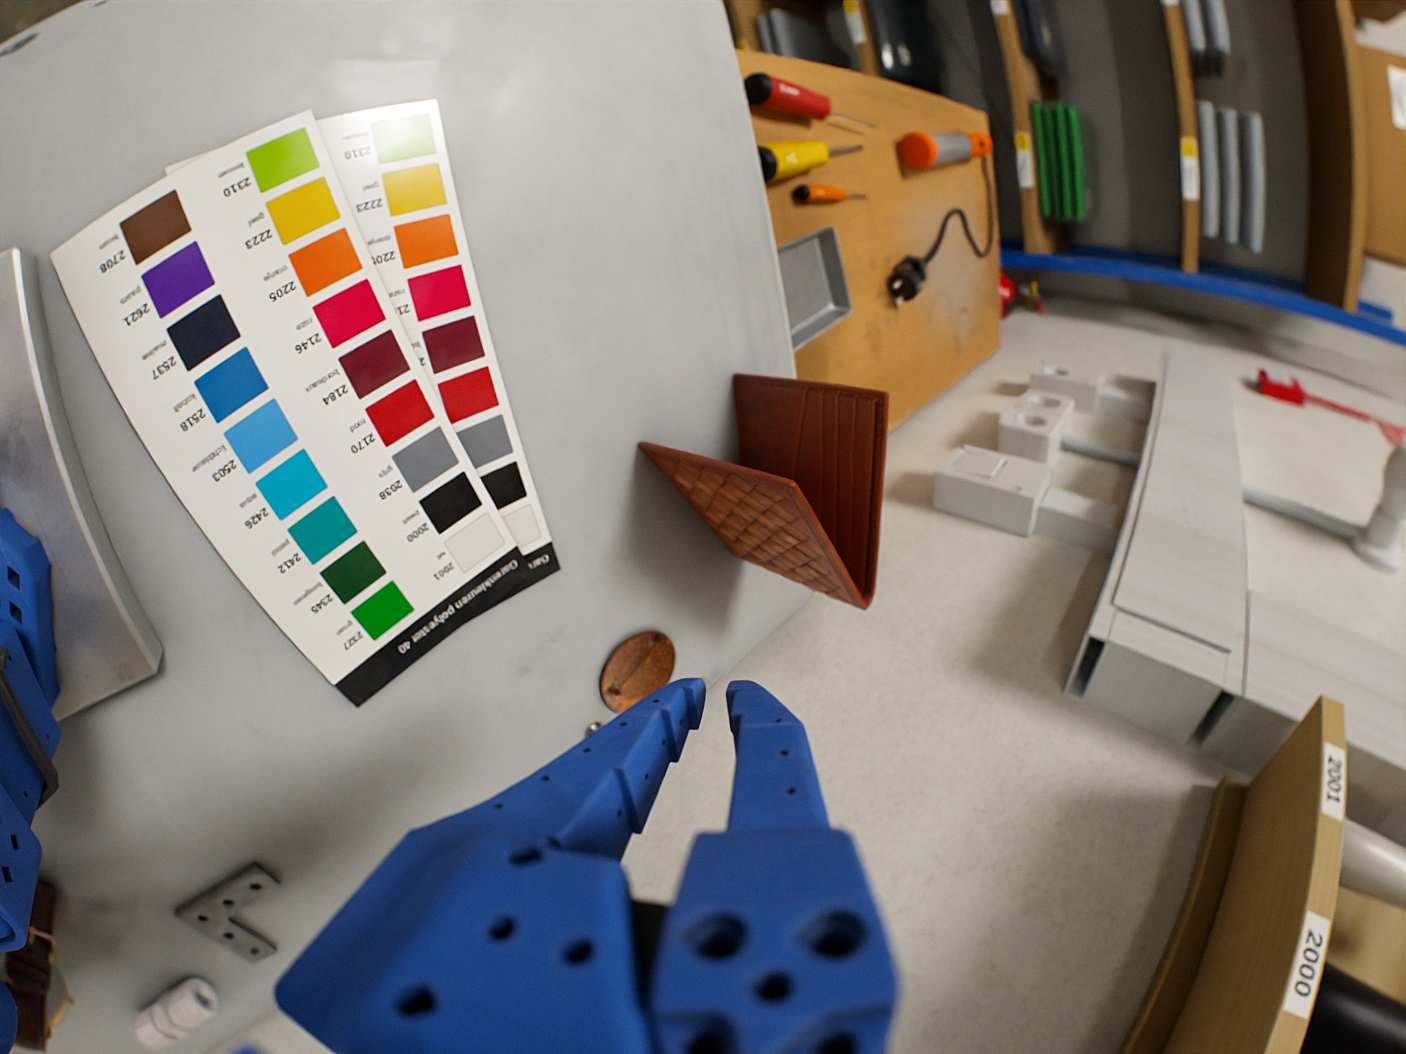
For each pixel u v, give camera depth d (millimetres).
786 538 238
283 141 108
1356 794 126
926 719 315
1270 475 398
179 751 140
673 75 192
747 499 226
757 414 279
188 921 141
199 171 94
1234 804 177
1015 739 282
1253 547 330
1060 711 286
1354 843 89
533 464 220
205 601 141
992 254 715
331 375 151
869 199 464
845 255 465
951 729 303
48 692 83
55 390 82
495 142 159
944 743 296
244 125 98
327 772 189
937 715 315
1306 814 106
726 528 284
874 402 222
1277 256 701
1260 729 181
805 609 429
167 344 108
